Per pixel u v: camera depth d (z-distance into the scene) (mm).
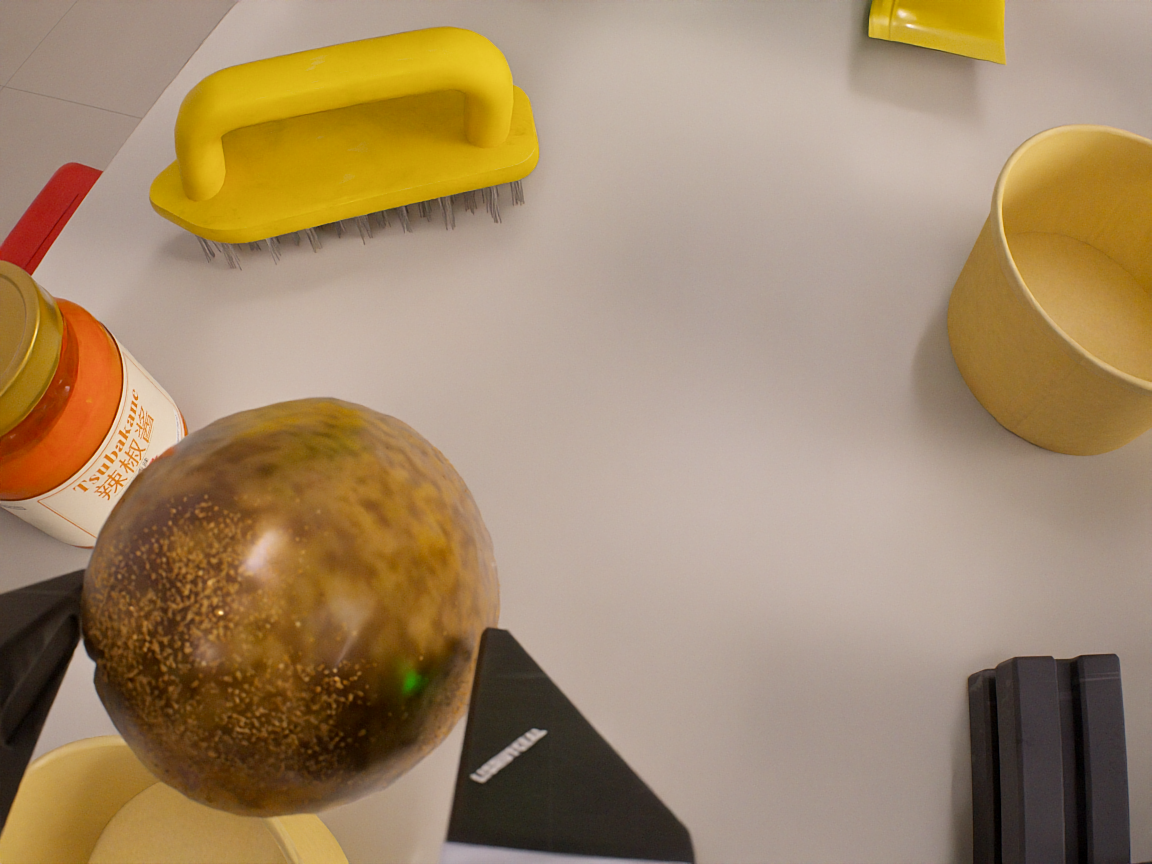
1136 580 307
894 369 344
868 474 327
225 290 368
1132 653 296
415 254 371
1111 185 325
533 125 353
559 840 88
